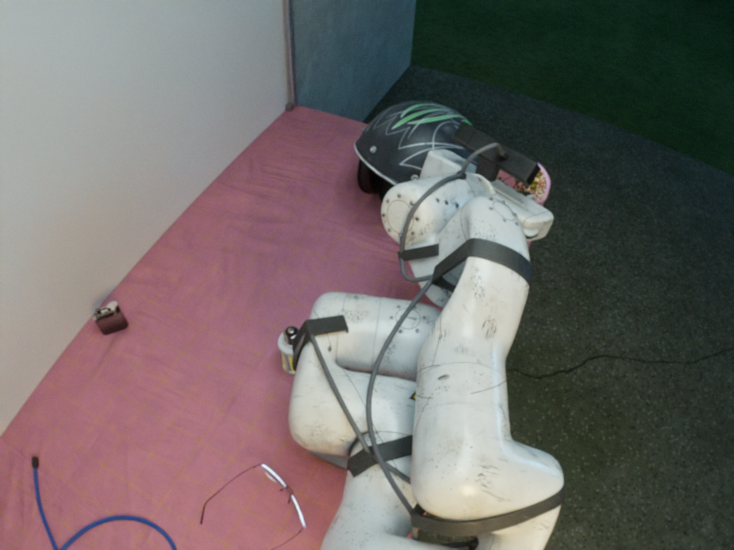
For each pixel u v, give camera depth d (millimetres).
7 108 610
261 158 1272
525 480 395
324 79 1982
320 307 609
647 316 1900
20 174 683
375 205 1177
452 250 554
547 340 1825
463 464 383
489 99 2779
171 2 832
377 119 988
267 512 762
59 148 742
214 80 1062
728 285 2015
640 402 1671
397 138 939
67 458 787
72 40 669
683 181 2446
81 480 766
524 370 1748
